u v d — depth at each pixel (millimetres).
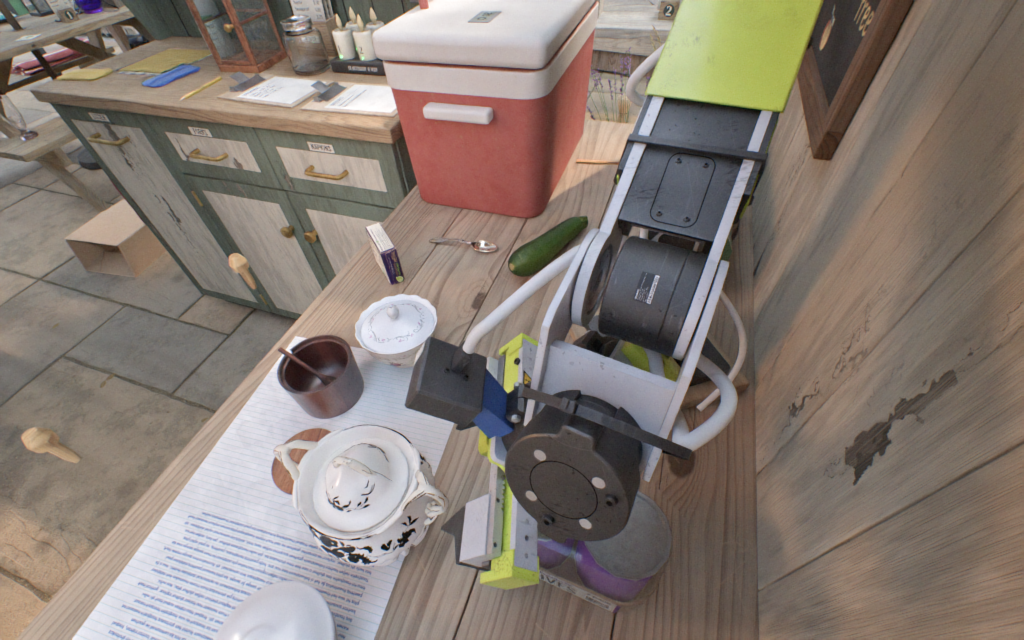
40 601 1173
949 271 264
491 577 268
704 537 463
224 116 1039
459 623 431
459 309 711
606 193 906
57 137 2149
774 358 529
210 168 1221
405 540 400
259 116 1002
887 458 281
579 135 1040
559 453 196
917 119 337
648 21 1731
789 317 510
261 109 1018
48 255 2247
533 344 381
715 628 410
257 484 533
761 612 408
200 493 530
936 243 282
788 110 733
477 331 243
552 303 213
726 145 226
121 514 1317
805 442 399
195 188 1313
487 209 878
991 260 234
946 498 228
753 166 218
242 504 518
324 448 425
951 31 319
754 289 688
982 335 229
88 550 1253
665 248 220
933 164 304
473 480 520
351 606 441
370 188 1061
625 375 209
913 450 260
